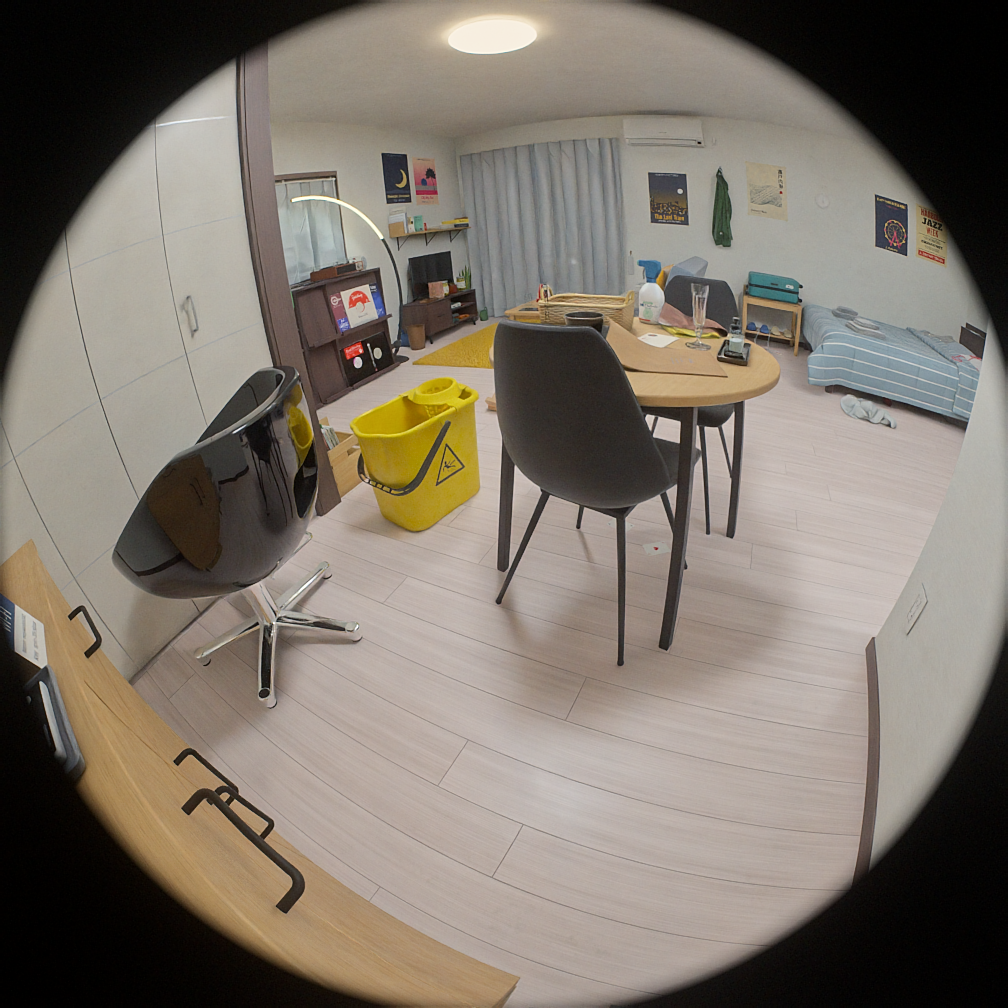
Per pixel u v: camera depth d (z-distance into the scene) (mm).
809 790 741
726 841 700
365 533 1781
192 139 870
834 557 1389
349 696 1140
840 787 715
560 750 976
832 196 2815
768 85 1796
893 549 1358
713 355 1069
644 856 716
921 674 652
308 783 904
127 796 171
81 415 882
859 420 2358
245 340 1391
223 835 287
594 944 555
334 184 3111
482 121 3585
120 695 437
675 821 773
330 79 1819
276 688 1155
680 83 2197
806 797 728
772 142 2812
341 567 1614
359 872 713
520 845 776
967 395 1986
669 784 856
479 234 4687
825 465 1926
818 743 839
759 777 814
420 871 725
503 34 1463
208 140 926
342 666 1231
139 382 1051
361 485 2106
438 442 1607
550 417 908
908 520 1483
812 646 1098
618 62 1948
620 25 1375
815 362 2619
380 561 1629
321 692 1150
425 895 675
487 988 267
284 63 1384
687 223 3768
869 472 1837
